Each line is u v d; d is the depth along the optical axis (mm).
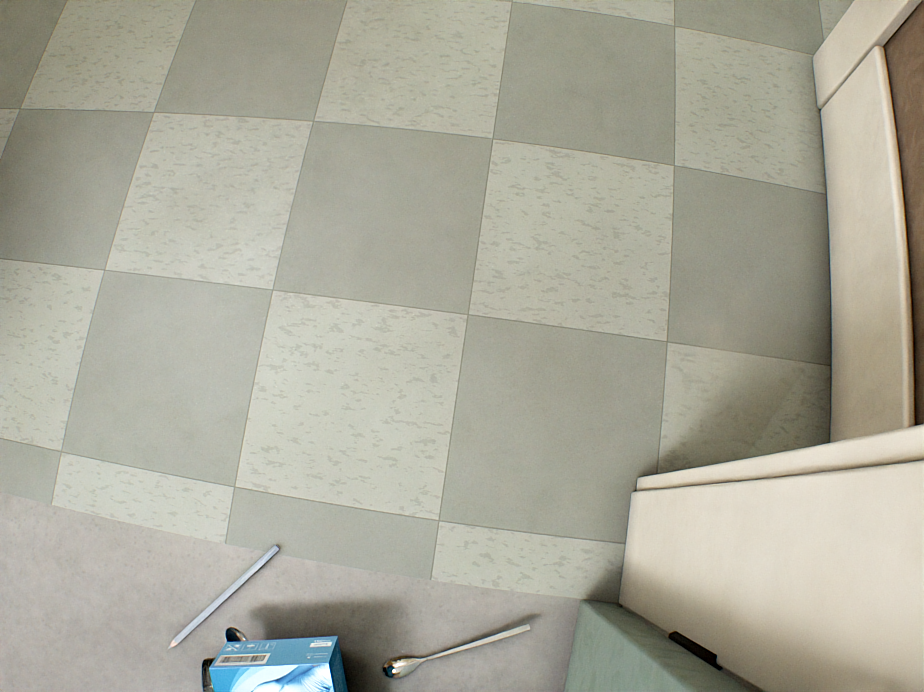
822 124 798
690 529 490
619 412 720
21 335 745
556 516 695
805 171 788
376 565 685
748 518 386
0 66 841
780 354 734
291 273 759
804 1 855
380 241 767
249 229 772
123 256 767
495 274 757
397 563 685
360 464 709
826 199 779
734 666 363
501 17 841
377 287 754
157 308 751
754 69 824
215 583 680
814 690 271
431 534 692
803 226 771
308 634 668
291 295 753
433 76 819
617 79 818
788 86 818
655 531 584
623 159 790
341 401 725
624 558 680
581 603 651
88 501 699
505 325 743
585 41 832
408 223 772
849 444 292
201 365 735
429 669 659
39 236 775
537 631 668
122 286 758
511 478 705
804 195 780
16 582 676
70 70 835
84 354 739
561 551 687
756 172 787
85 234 774
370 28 839
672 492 553
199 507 698
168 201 783
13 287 760
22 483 703
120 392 728
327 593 678
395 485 704
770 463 379
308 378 731
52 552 685
